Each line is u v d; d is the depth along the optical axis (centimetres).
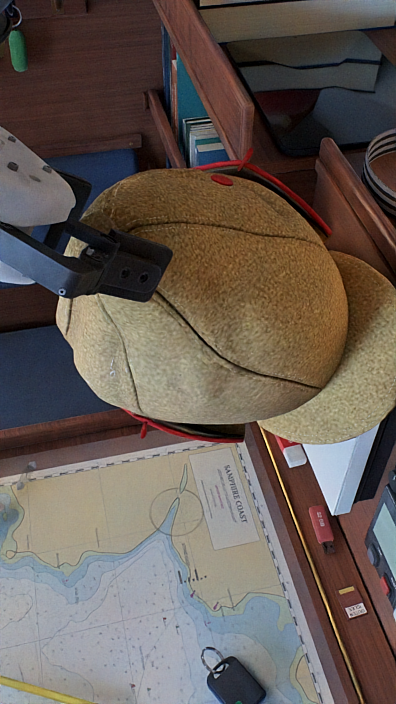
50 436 84.5
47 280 27.4
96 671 67.0
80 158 120.2
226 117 66.0
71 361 139.6
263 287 41.4
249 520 78.2
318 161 64.9
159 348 40.3
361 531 71.5
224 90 65.0
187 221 38.0
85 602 71.7
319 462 66.7
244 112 60.4
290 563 74.8
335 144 62.8
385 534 60.3
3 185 26.9
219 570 74.1
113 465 83.1
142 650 68.4
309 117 68.7
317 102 70.8
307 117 68.7
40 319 149.9
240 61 77.0
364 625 70.3
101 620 70.4
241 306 40.6
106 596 72.1
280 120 68.2
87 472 82.4
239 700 63.9
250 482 81.6
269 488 81.1
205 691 65.9
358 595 72.0
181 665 67.5
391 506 58.1
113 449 84.7
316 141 65.6
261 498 80.1
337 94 71.9
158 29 110.2
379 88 72.9
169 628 69.9
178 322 39.0
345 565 74.6
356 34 82.1
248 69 75.7
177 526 77.6
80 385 135.4
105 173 121.8
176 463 83.3
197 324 39.6
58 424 83.8
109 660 67.7
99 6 105.5
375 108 70.0
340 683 66.5
